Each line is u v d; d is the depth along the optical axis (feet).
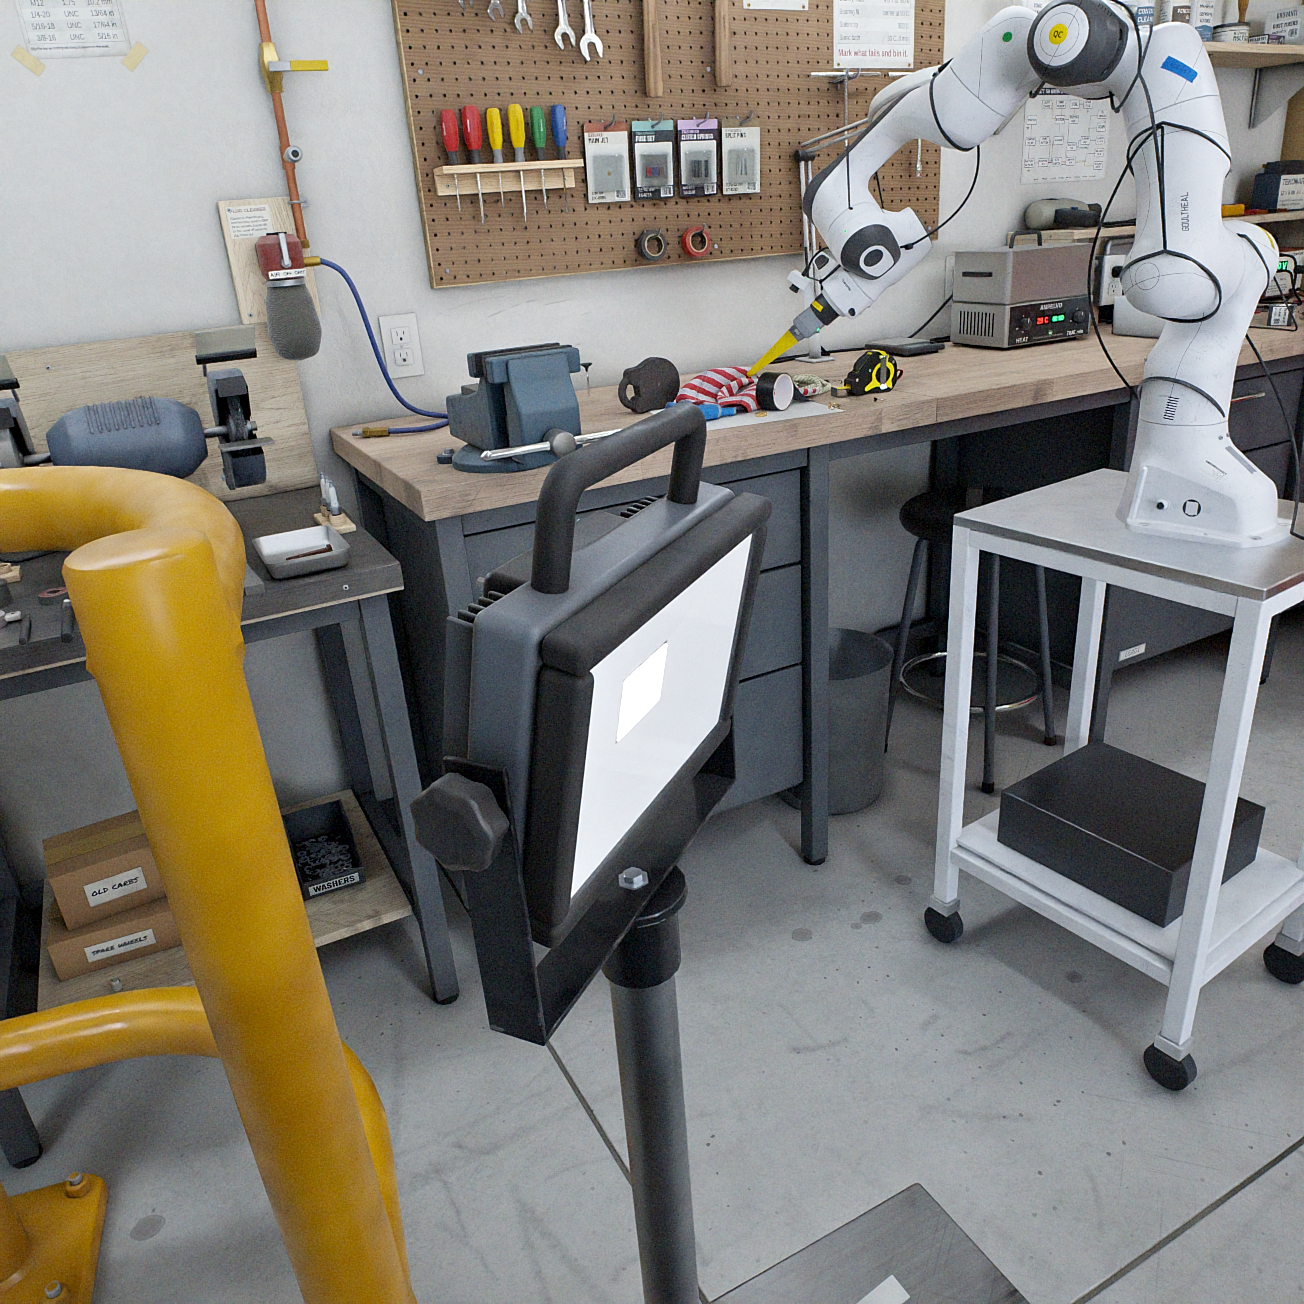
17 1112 4.724
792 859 6.749
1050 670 7.640
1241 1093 4.750
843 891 6.397
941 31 7.193
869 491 8.352
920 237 5.184
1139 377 6.472
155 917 5.244
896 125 4.856
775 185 6.978
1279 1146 4.468
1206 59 3.985
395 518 6.037
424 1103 5.056
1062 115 8.032
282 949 2.156
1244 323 4.224
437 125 5.849
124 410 4.773
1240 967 5.517
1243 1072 4.862
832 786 7.085
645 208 6.598
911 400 5.700
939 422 5.957
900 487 8.496
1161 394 4.342
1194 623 7.929
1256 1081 4.806
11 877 5.937
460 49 5.772
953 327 7.556
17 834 6.093
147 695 1.848
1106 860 4.966
